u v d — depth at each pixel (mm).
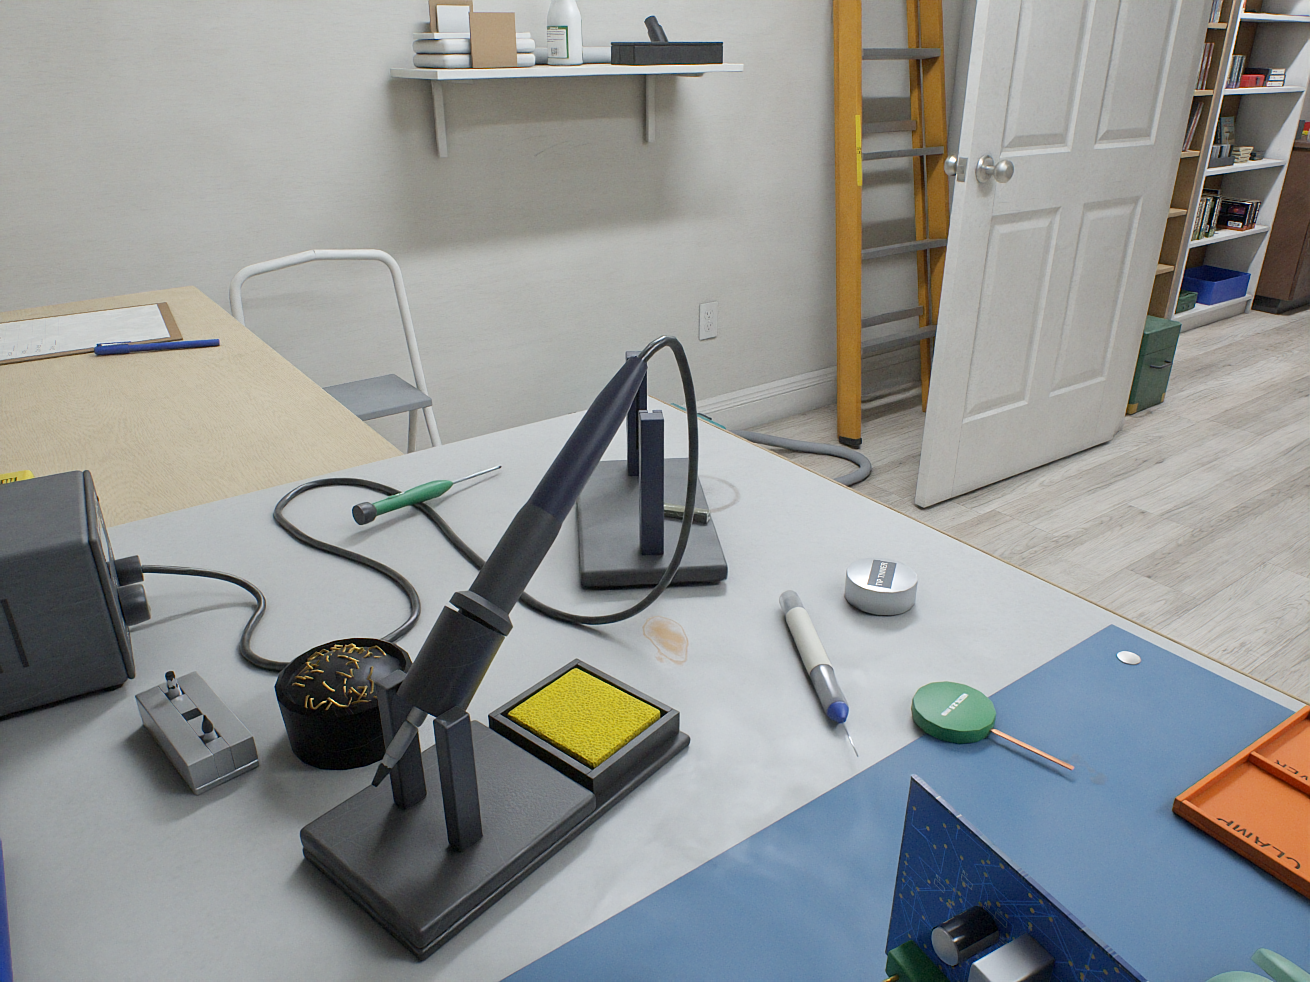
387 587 590
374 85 2187
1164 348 3367
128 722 472
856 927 361
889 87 3132
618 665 516
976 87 2227
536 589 588
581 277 2695
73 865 389
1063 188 2535
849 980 340
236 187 2092
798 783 434
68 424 981
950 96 3317
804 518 674
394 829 387
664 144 2702
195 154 2022
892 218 3359
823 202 3138
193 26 1937
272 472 869
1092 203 2635
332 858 374
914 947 291
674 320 2945
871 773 437
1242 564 2422
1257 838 394
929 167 3113
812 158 3044
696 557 593
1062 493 2805
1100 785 429
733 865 388
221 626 551
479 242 2477
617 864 391
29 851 396
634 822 413
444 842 381
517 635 542
